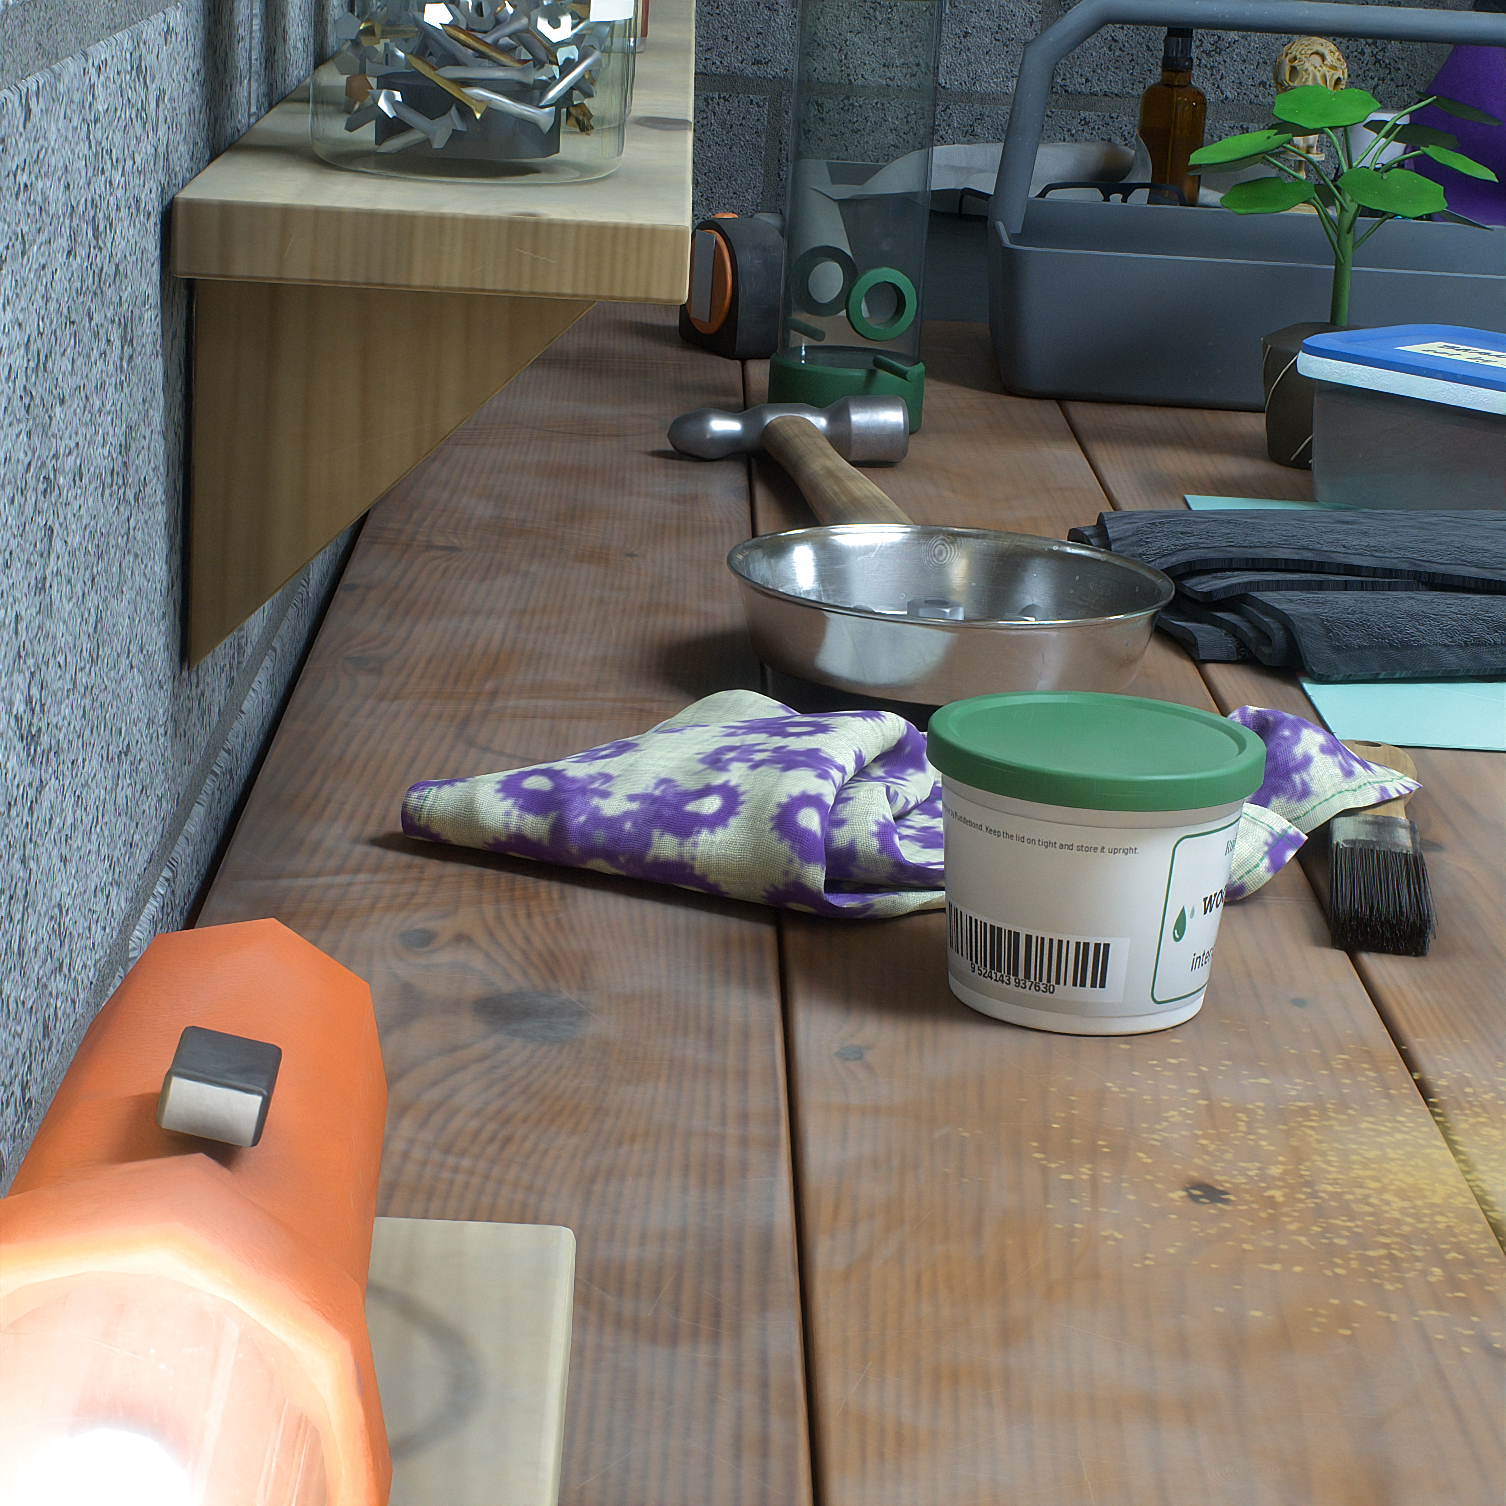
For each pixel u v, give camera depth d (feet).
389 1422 1.452
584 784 3.516
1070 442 5.858
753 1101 2.963
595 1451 2.348
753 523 5.196
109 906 2.914
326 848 3.552
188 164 3.177
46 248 2.475
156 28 2.947
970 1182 2.823
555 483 5.309
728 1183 2.793
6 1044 2.463
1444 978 3.367
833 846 3.462
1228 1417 2.450
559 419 5.795
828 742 3.543
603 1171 2.802
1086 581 4.398
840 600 4.432
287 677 4.252
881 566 4.454
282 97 3.891
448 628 4.432
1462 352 5.383
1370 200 5.511
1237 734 3.224
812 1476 2.411
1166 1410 2.455
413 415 3.227
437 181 3.194
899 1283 2.631
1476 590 4.612
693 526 5.078
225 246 3.021
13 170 2.338
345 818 3.651
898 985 3.259
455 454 5.473
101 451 2.760
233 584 3.262
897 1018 3.175
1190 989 3.187
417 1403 1.470
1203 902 3.158
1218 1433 2.426
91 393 2.699
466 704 4.098
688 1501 2.289
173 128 3.072
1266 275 6.139
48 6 2.460
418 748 3.913
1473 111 5.703
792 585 4.385
